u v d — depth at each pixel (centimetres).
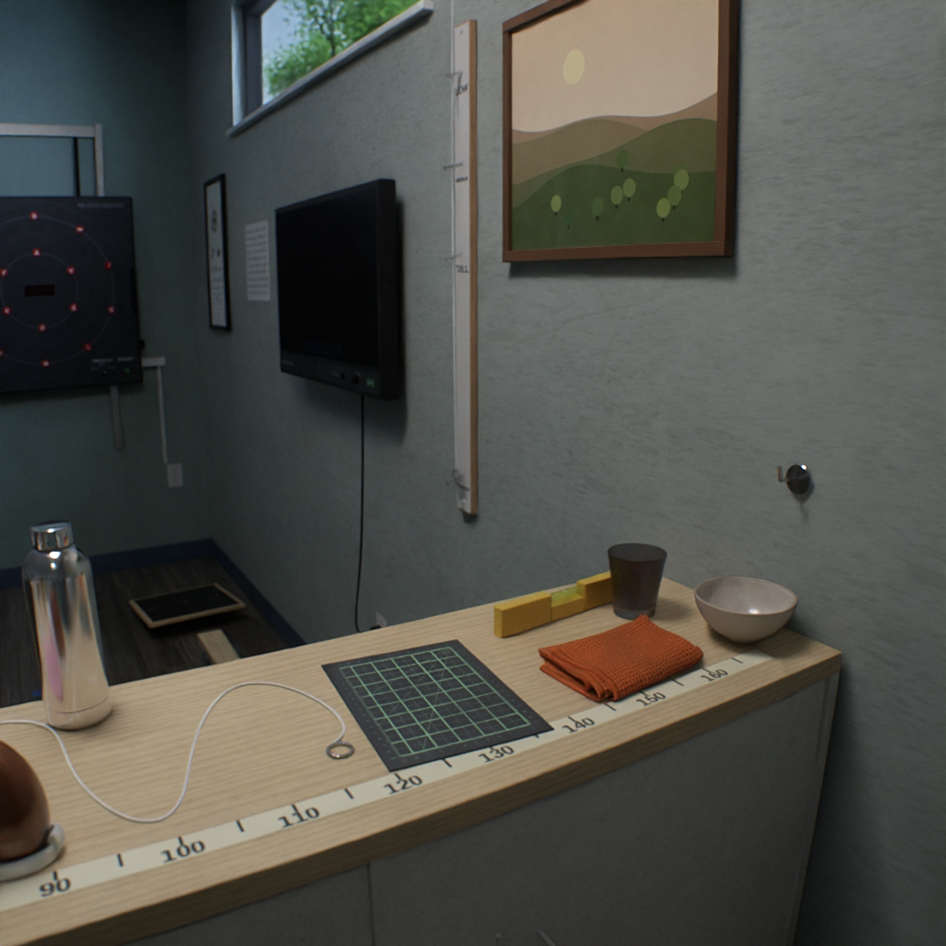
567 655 92.1
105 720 80.9
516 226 145.7
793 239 97.0
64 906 54.6
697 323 112.8
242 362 319.5
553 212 135.9
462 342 165.9
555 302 140.6
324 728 80.9
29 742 76.0
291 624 303.2
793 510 102.2
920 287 83.4
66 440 363.7
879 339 88.6
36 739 76.6
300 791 70.1
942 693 86.0
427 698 86.7
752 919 100.3
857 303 90.5
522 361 151.4
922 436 85.4
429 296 179.5
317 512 261.0
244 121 278.2
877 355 89.1
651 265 119.2
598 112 122.8
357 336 197.3
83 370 353.4
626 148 118.6
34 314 337.9
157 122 356.8
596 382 133.7
